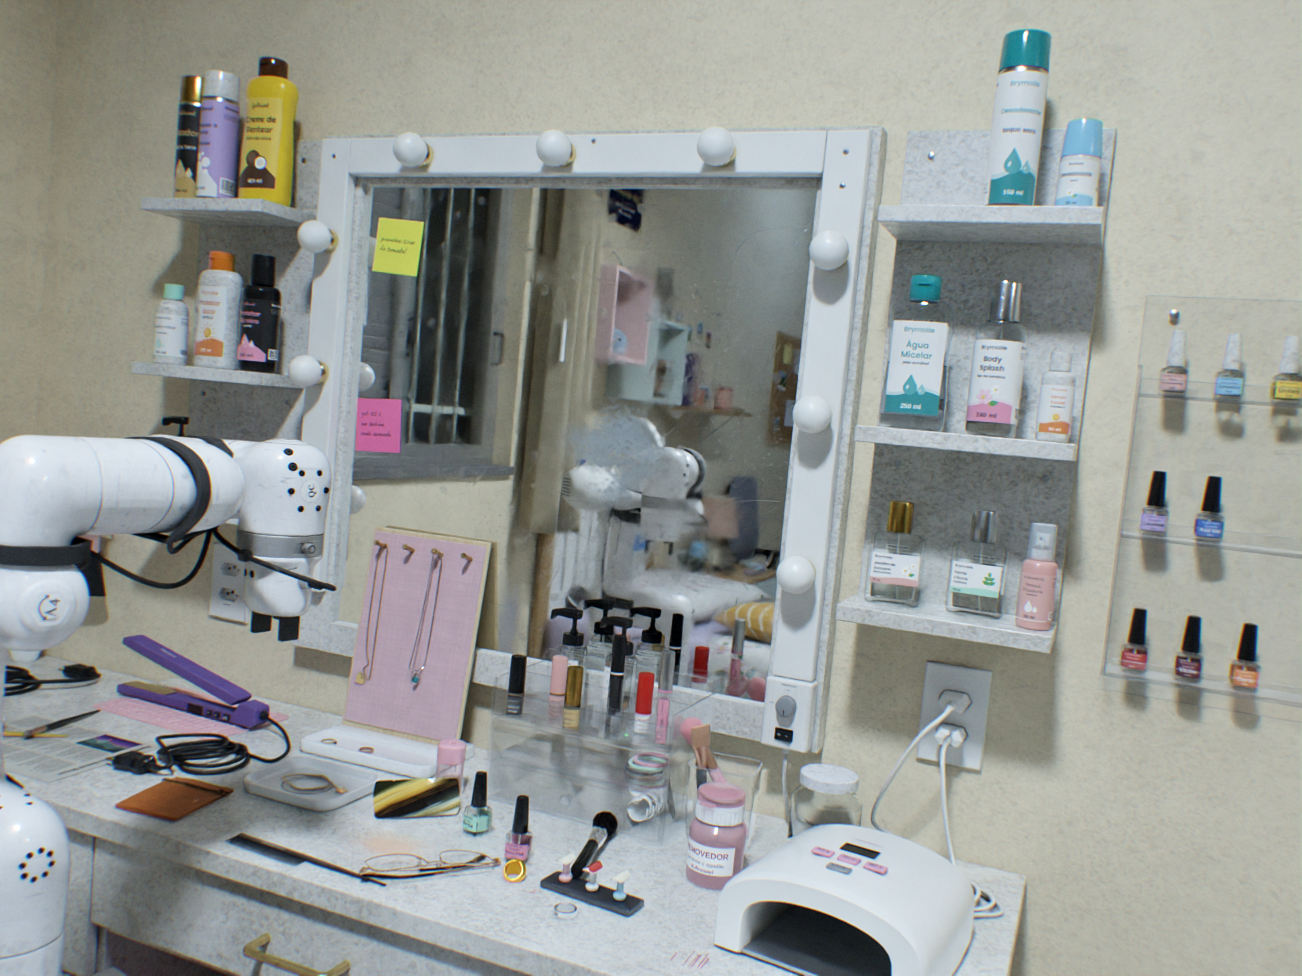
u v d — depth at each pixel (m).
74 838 1.206
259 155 1.533
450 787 1.272
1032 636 1.118
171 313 1.594
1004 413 1.157
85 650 1.817
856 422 1.301
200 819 1.190
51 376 1.829
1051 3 1.210
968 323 1.242
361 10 1.566
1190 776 1.178
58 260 1.815
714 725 1.353
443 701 1.461
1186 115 1.161
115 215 1.763
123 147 1.751
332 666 1.620
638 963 0.964
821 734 1.317
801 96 1.322
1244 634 1.122
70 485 0.813
